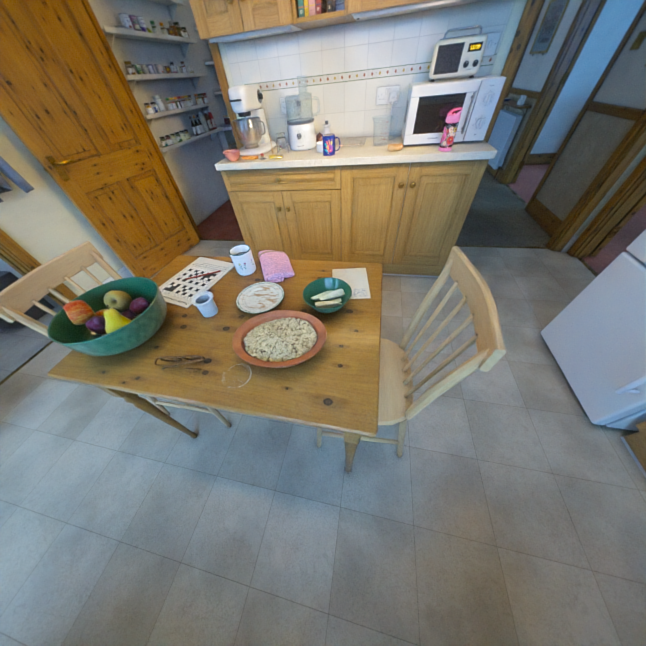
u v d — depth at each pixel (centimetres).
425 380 70.9
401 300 182.4
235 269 94.6
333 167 147.3
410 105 130.2
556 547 85.6
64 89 154.4
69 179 165.7
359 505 98.7
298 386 56.4
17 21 132.4
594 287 113.8
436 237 167.2
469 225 254.5
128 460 118.6
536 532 88.7
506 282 186.5
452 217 155.8
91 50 161.9
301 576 86.0
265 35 145.6
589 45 280.8
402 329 162.3
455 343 150.7
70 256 85.6
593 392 109.1
